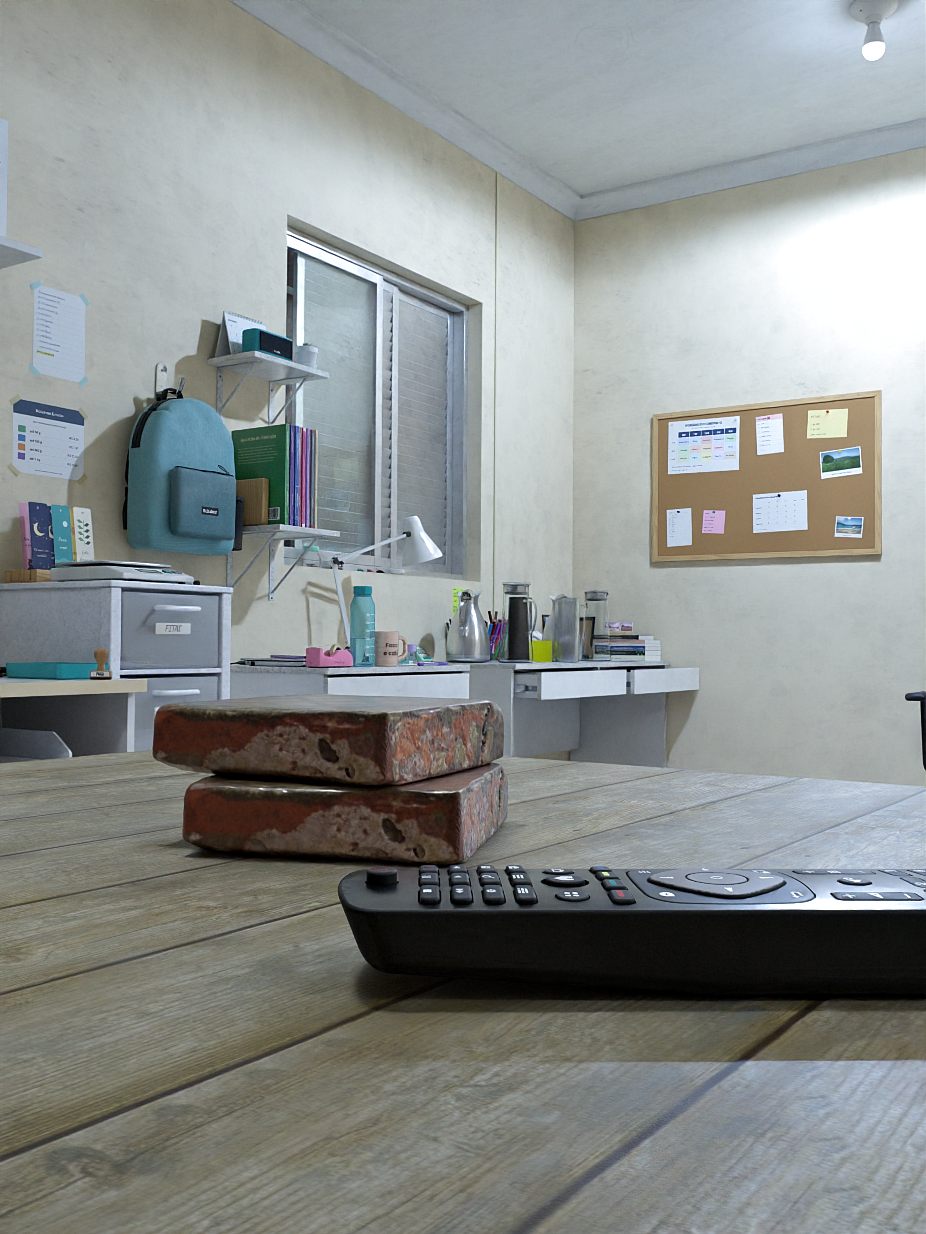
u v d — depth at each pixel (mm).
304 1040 237
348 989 272
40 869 411
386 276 4025
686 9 3482
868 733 4310
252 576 3382
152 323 3077
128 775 699
